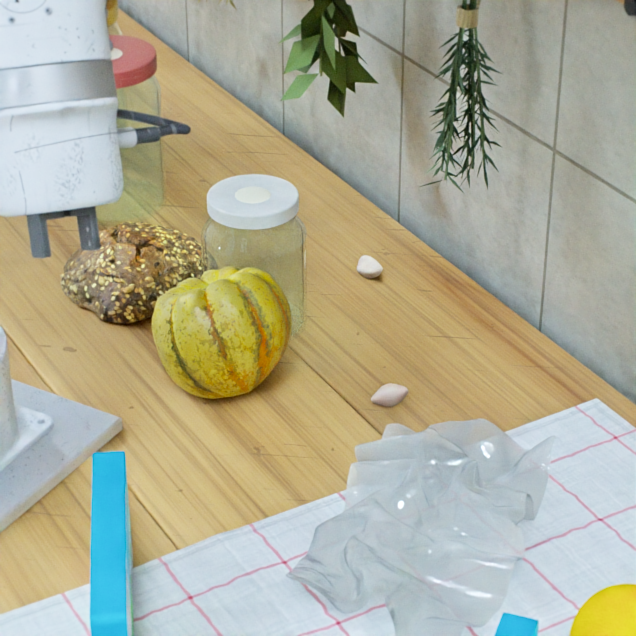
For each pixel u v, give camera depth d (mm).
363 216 1402
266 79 1563
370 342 1235
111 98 899
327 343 1233
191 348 1118
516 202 1251
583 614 909
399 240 1367
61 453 1097
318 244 1361
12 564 1019
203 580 1004
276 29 1518
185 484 1087
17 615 977
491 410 1161
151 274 1258
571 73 1149
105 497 946
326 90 1465
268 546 1031
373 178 1434
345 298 1288
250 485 1087
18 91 871
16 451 1091
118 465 972
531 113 1203
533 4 1165
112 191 911
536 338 1240
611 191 1145
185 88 1624
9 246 1356
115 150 914
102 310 1253
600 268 1180
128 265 1264
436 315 1267
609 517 1057
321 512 1061
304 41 1297
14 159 884
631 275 1151
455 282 1310
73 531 1046
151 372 1199
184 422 1147
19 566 1017
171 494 1078
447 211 1342
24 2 864
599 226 1168
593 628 894
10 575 1010
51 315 1265
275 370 1202
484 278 1320
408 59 1331
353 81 1314
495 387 1185
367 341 1236
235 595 992
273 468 1102
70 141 890
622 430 1139
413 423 1147
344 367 1206
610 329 1189
